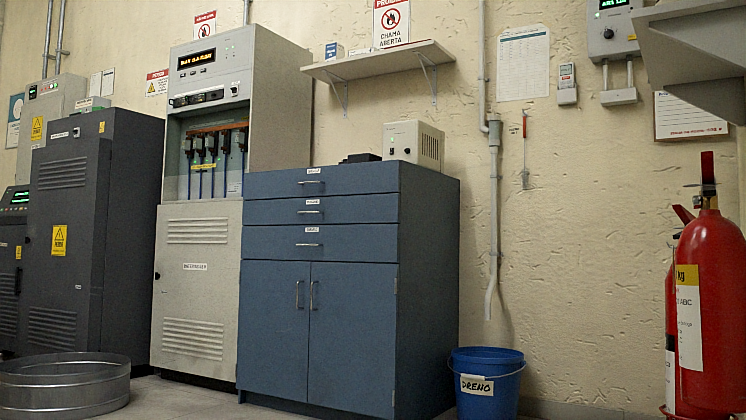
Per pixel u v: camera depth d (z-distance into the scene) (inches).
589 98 77.69
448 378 81.42
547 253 79.04
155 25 133.06
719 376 38.57
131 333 95.44
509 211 82.54
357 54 91.38
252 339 80.45
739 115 54.00
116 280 93.28
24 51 168.21
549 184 79.71
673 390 50.53
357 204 72.62
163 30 131.17
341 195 79.04
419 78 92.66
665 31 41.88
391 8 96.74
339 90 101.42
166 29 130.58
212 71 94.68
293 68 98.30
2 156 169.97
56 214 96.54
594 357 74.49
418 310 73.47
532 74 82.35
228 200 89.93
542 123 80.98
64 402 70.65
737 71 52.91
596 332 74.63
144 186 98.55
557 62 80.53
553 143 79.89
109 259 92.27
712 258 39.43
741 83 54.11
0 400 70.80
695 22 40.82
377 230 70.65
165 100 128.40
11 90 170.56
